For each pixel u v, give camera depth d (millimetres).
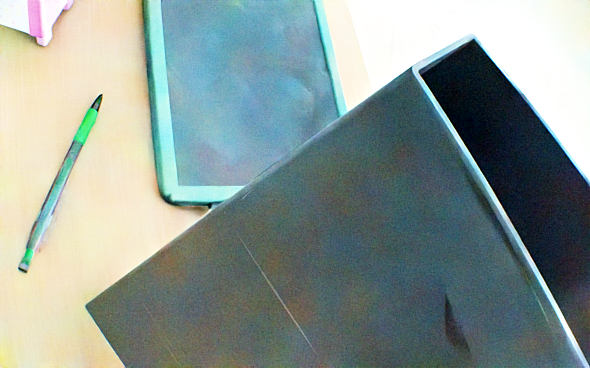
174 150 437
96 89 434
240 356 246
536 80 2219
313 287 187
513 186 167
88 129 413
